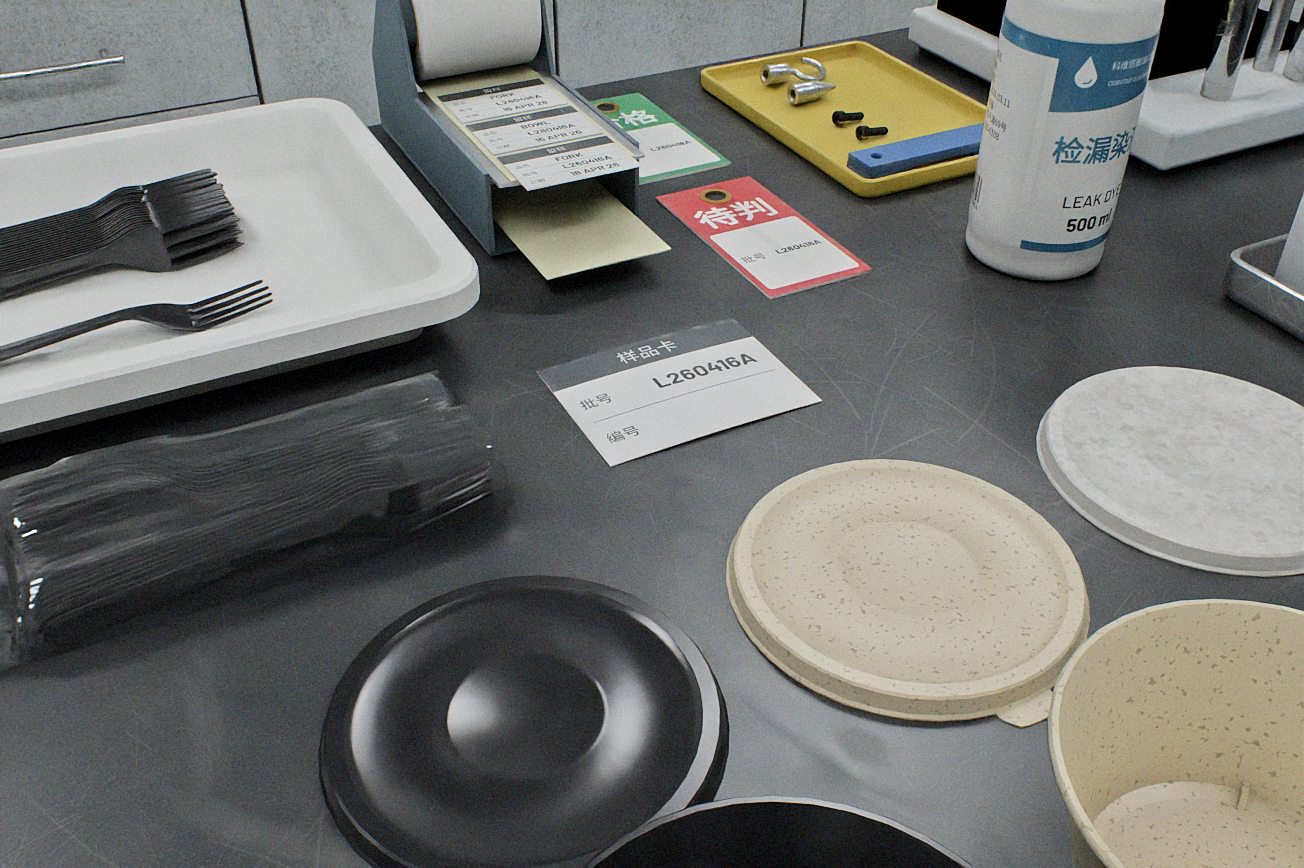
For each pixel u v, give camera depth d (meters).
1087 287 0.606
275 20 1.674
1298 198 0.686
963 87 0.816
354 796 0.354
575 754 0.369
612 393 0.528
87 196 0.643
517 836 0.346
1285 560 0.440
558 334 0.568
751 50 2.052
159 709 0.390
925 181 0.691
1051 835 0.355
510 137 0.627
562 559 0.446
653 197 0.682
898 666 0.398
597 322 0.577
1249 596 0.433
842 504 0.463
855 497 0.466
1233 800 0.361
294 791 0.365
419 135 0.678
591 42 1.909
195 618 0.422
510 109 0.656
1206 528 0.453
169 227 0.589
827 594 0.424
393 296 0.517
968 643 0.406
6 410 0.459
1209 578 0.441
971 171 0.704
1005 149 0.581
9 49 1.544
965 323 0.578
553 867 0.336
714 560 0.447
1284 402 0.514
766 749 0.379
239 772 0.370
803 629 0.411
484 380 0.538
